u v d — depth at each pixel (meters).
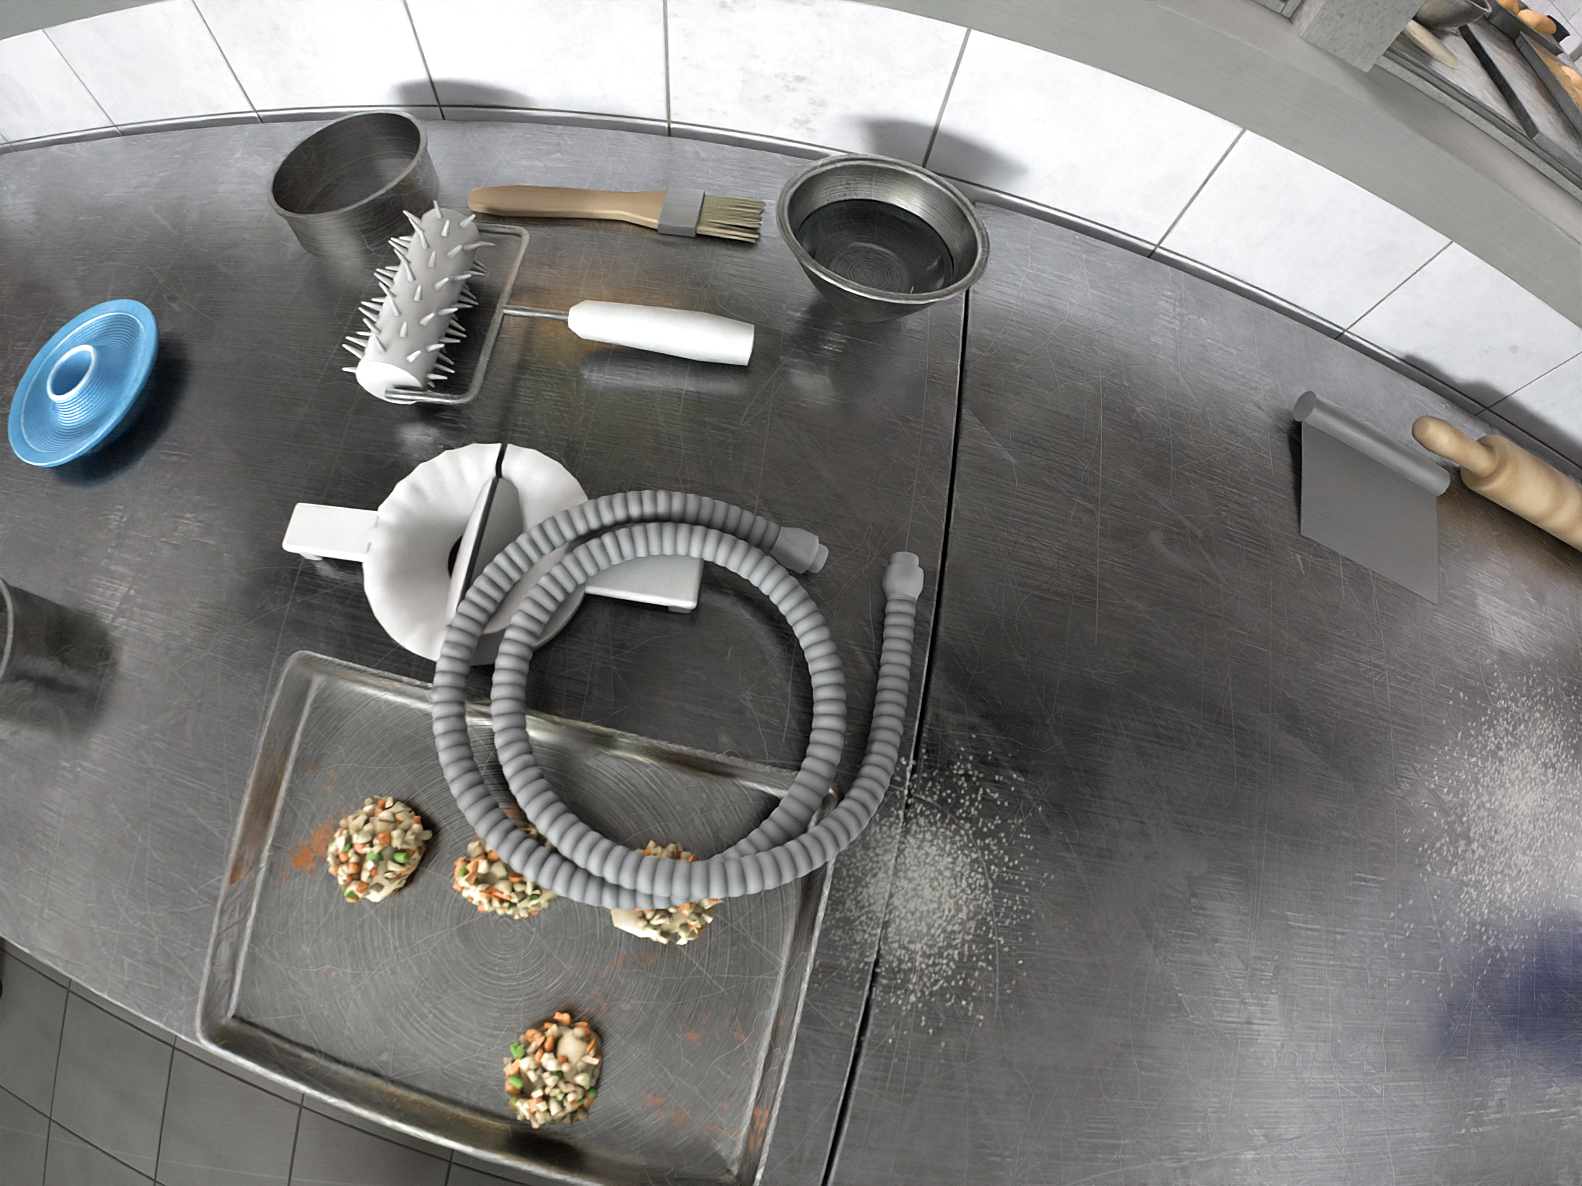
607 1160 0.265
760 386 0.368
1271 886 0.308
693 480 0.353
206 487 0.346
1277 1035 0.288
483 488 0.334
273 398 0.361
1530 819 0.319
